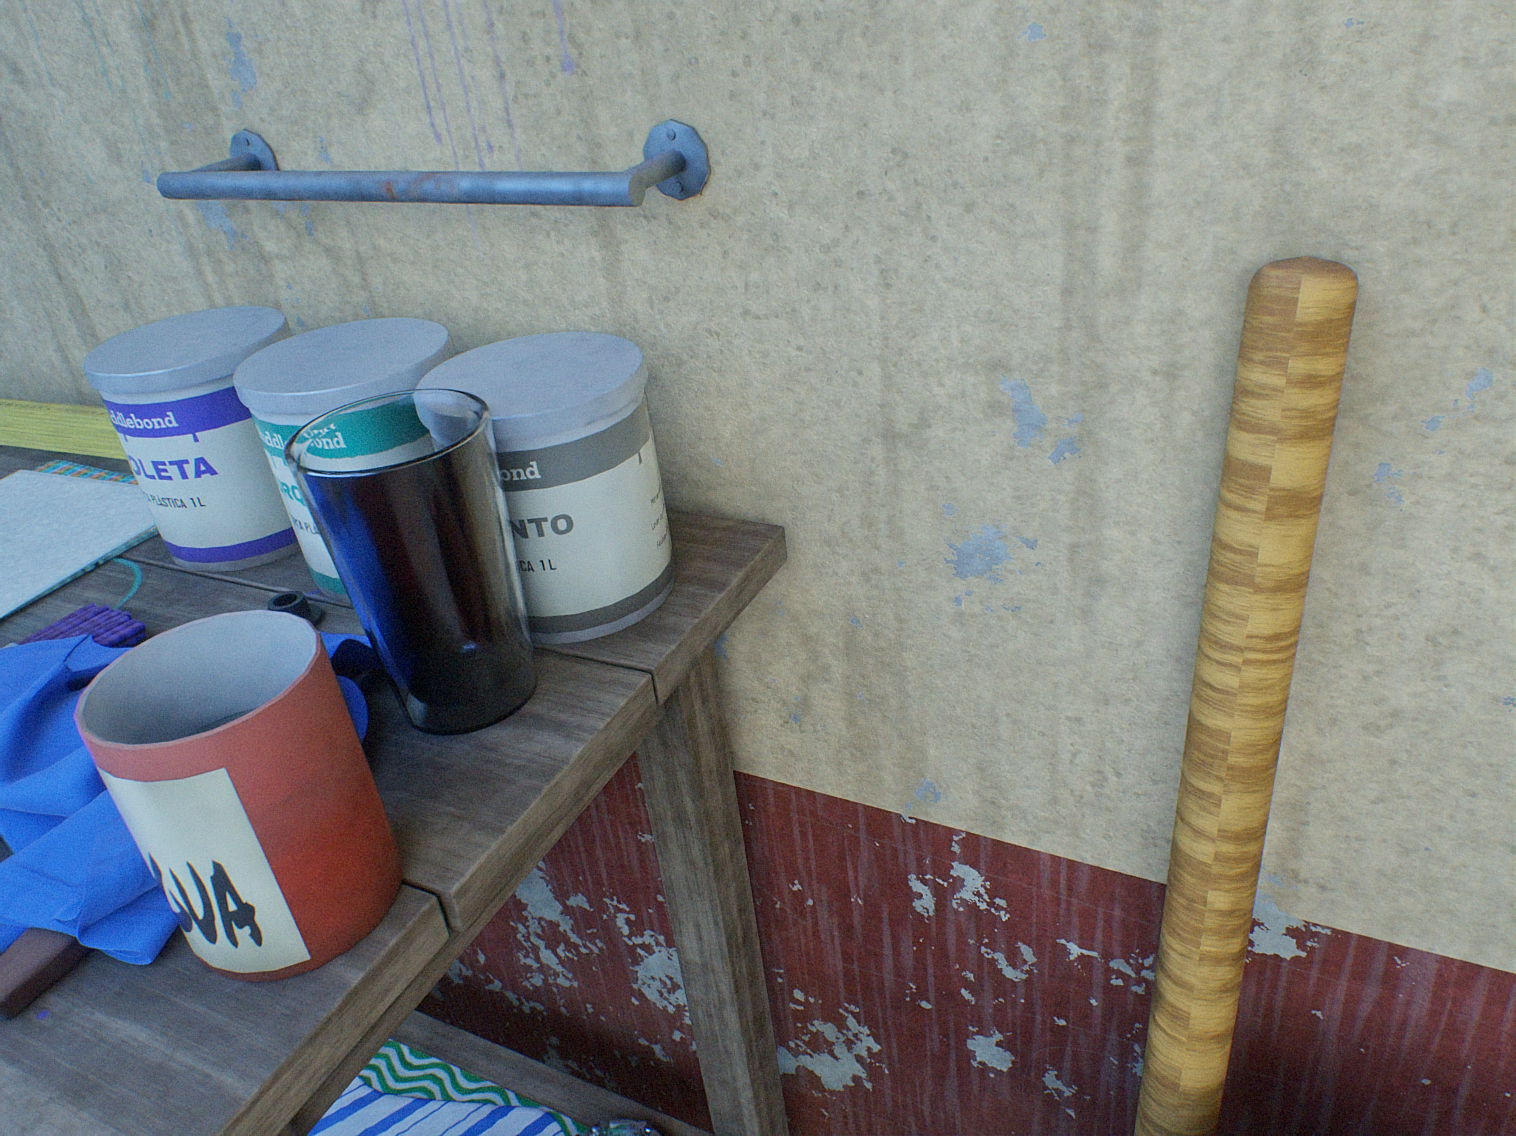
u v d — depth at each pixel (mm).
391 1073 998
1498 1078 668
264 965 416
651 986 1046
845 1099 993
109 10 737
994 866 767
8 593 699
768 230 603
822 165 572
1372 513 537
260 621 431
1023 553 632
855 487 661
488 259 699
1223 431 549
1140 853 704
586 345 591
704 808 719
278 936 410
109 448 876
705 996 821
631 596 589
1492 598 532
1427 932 640
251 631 433
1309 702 601
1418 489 522
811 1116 1032
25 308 948
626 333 680
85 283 894
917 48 524
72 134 813
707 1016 834
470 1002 1228
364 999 421
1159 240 518
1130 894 725
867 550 680
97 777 493
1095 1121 854
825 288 605
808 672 754
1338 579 561
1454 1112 696
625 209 637
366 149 699
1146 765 669
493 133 651
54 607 687
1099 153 511
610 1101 951
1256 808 560
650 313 665
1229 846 568
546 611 578
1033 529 622
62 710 544
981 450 612
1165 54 480
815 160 572
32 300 938
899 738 747
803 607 727
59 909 442
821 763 794
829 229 587
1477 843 598
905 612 691
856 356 617
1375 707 586
